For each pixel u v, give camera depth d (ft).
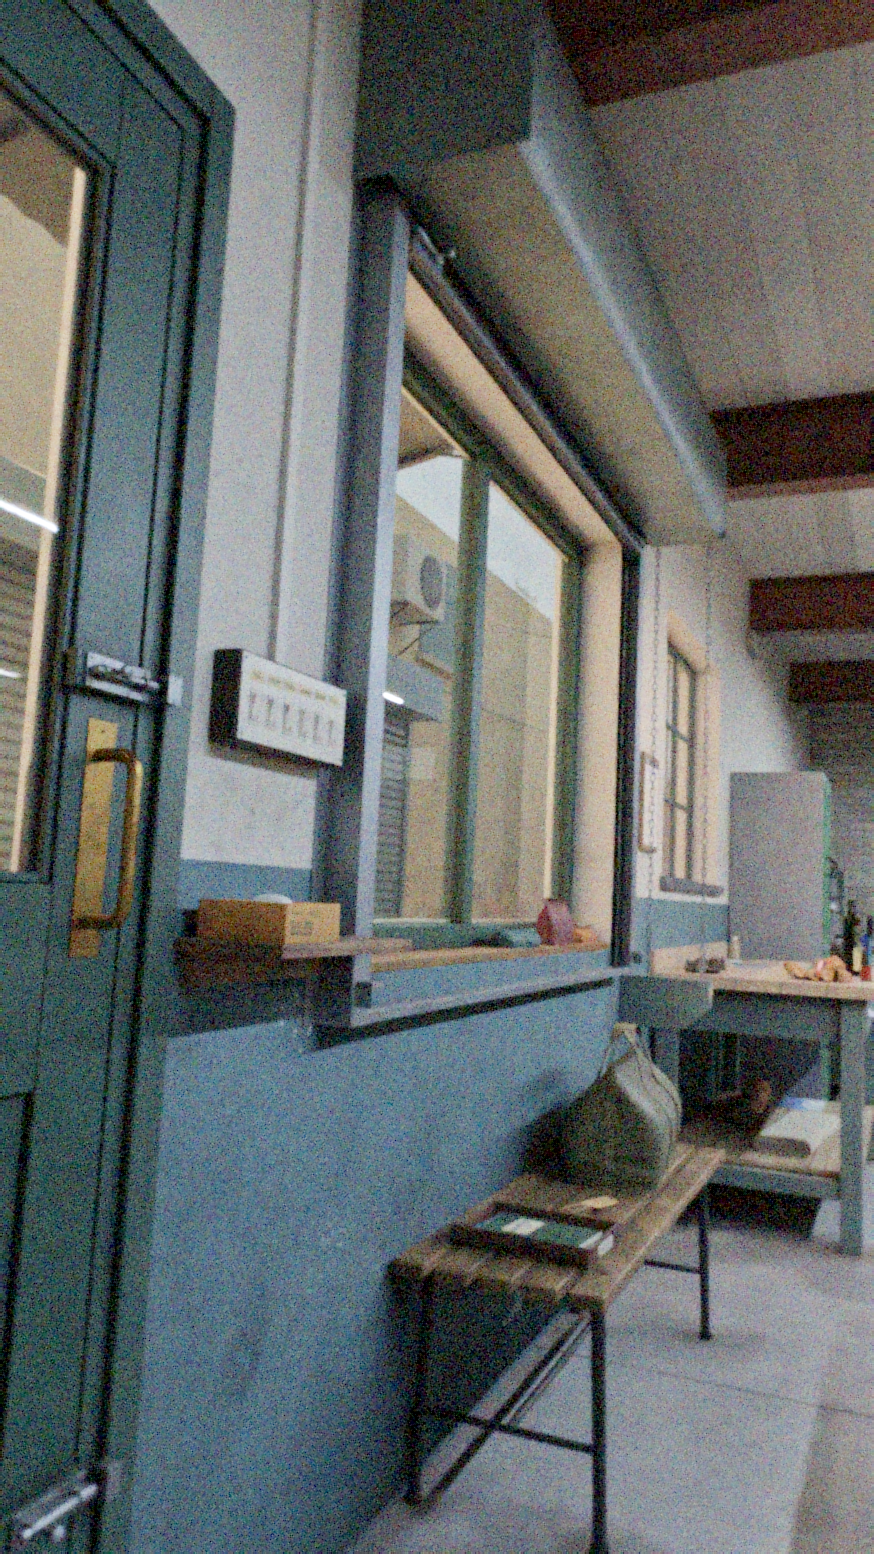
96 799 4.188
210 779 4.871
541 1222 7.084
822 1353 9.138
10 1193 3.834
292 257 5.539
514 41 5.840
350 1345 6.059
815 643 25.935
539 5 5.877
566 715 11.622
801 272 10.970
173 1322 4.611
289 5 5.522
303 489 5.629
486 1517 6.477
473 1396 7.749
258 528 5.239
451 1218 7.393
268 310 5.329
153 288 4.528
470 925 8.859
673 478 10.154
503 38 5.868
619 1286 6.277
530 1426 7.626
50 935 3.971
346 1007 5.644
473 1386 7.750
